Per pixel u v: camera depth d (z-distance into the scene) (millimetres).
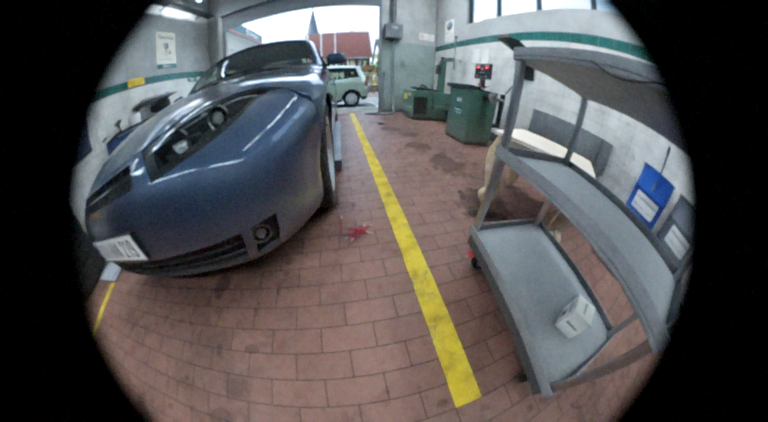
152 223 273
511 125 458
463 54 2787
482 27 2001
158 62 977
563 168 529
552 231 865
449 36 2950
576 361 273
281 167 494
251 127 414
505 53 1857
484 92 1969
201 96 433
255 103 452
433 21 3110
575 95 1127
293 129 513
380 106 4439
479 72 2112
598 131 1004
